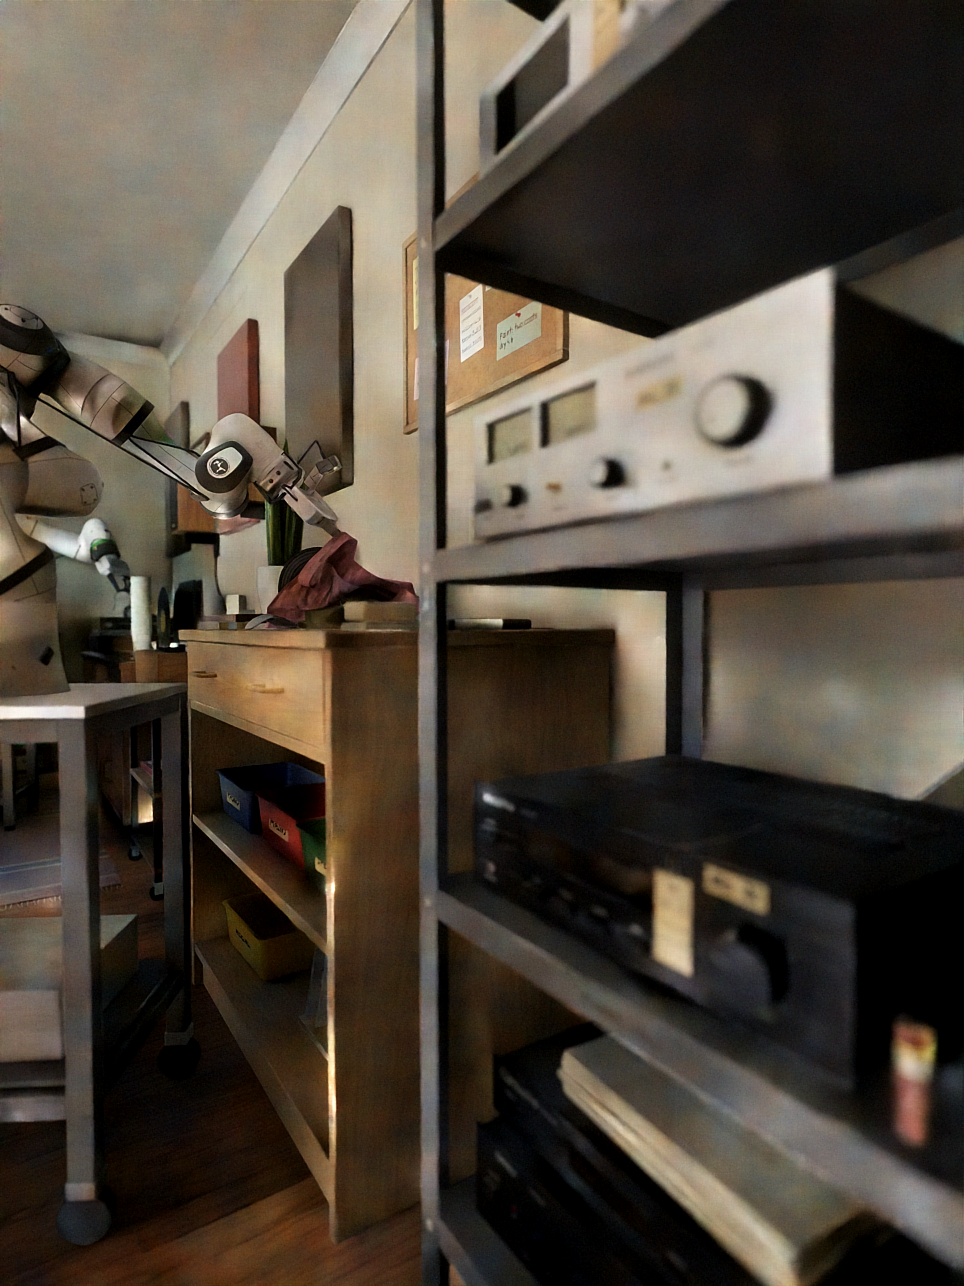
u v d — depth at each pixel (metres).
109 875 2.350
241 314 3.005
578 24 0.652
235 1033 1.419
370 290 1.977
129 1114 1.204
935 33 0.529
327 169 2.212
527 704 1.108
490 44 1.485
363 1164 0.968
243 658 1.245
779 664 0.961
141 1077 1.303
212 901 1.653
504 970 1.095
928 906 0.491
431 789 0.801
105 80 2.098
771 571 0.944
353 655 0.942
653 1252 0.609
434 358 0.779
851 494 0.404
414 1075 1.009
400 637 0.964
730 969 0.481
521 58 0.725
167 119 2.260
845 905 0.436
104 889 2.238
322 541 2.304
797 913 0.463
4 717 0.916
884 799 0.708
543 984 0.645
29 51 1.992
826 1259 0.533
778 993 0.462
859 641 0.871
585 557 0.588
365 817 0.957
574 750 1.165
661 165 0.680
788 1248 0.518
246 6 1.849
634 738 1.184
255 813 1.447
